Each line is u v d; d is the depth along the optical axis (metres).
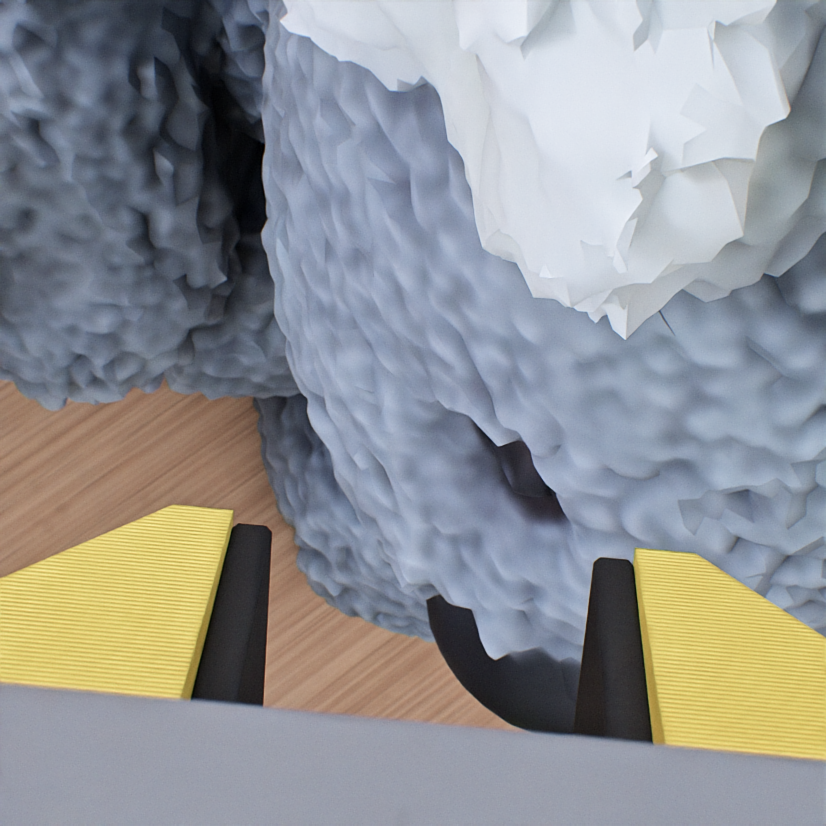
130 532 0.099
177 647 0.089
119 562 0.096
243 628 0.094
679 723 0.086
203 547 0.098
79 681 0.085
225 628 0.094
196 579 0.095
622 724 0.089
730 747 0.085
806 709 0.088
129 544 0.098
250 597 0.096
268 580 0.103
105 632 0.089
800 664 0.092
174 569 0.096
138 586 0.094
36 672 0.086
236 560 0.099
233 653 0.092
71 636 0.089
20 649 0.087
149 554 0.097
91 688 0.085
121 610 0.092
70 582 0.094
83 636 0.089
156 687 0.085
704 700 0.088
